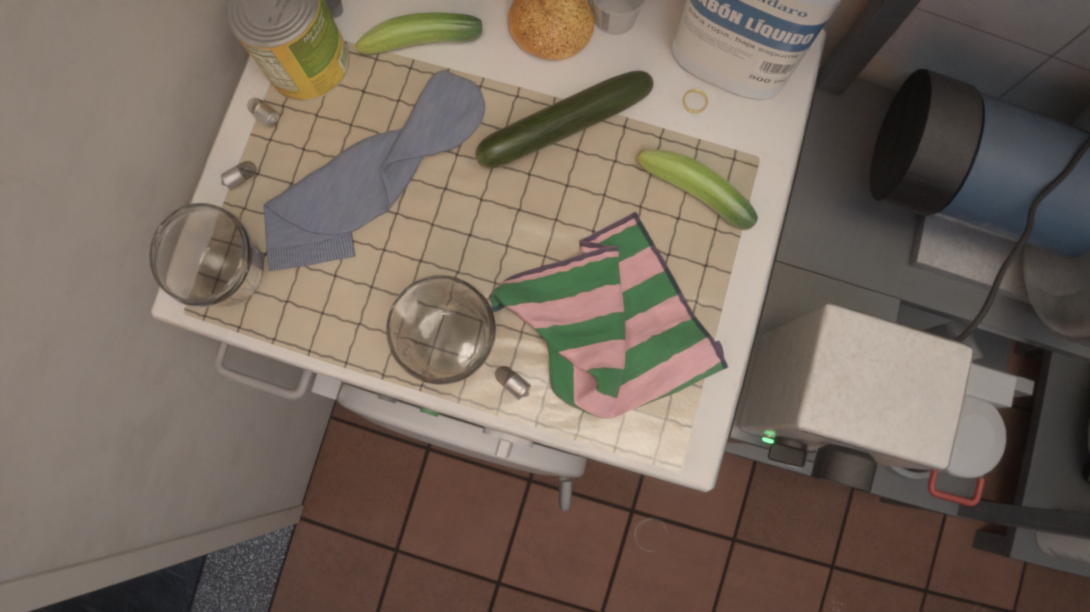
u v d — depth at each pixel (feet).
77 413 2.140
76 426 2.150
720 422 2.072
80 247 1.959
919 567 4.658
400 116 2.221
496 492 4.753
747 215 2.091
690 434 2.067
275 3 1.923
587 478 4.768
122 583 4.642
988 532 4.547
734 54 2.015
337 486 4.758
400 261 2.146
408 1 2.288
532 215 2.169
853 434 2.033
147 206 2.226
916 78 2.319
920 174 2.192
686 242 2.155
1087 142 2.113
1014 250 2.084
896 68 2.847
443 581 4.659
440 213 2.169
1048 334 2.737
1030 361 4.883
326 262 2.145
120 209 2.094
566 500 3.190
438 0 2.289
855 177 2.842
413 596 4.642
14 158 1.620
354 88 2.236
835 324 2.084
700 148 2.203
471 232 2.161
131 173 2.097
